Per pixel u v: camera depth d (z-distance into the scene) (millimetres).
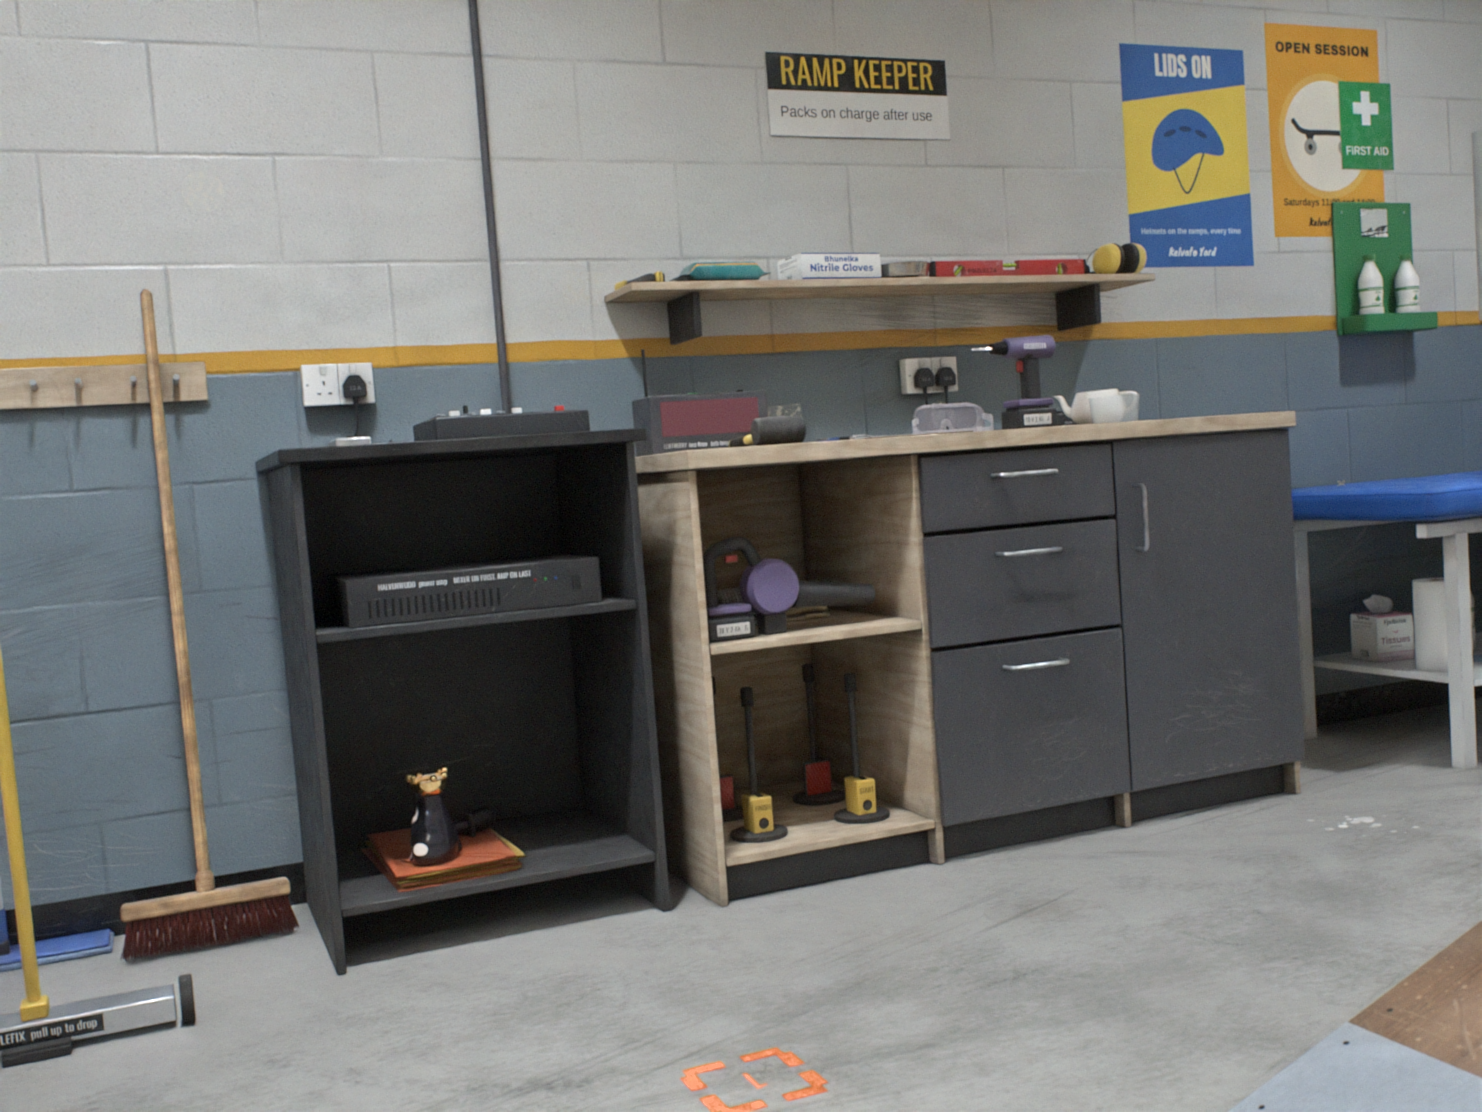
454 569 2702
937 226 3613
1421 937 2369
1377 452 4198
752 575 2881
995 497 3002
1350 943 2366
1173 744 3198
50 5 2833
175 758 2963
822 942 2567
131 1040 2334
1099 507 3103
